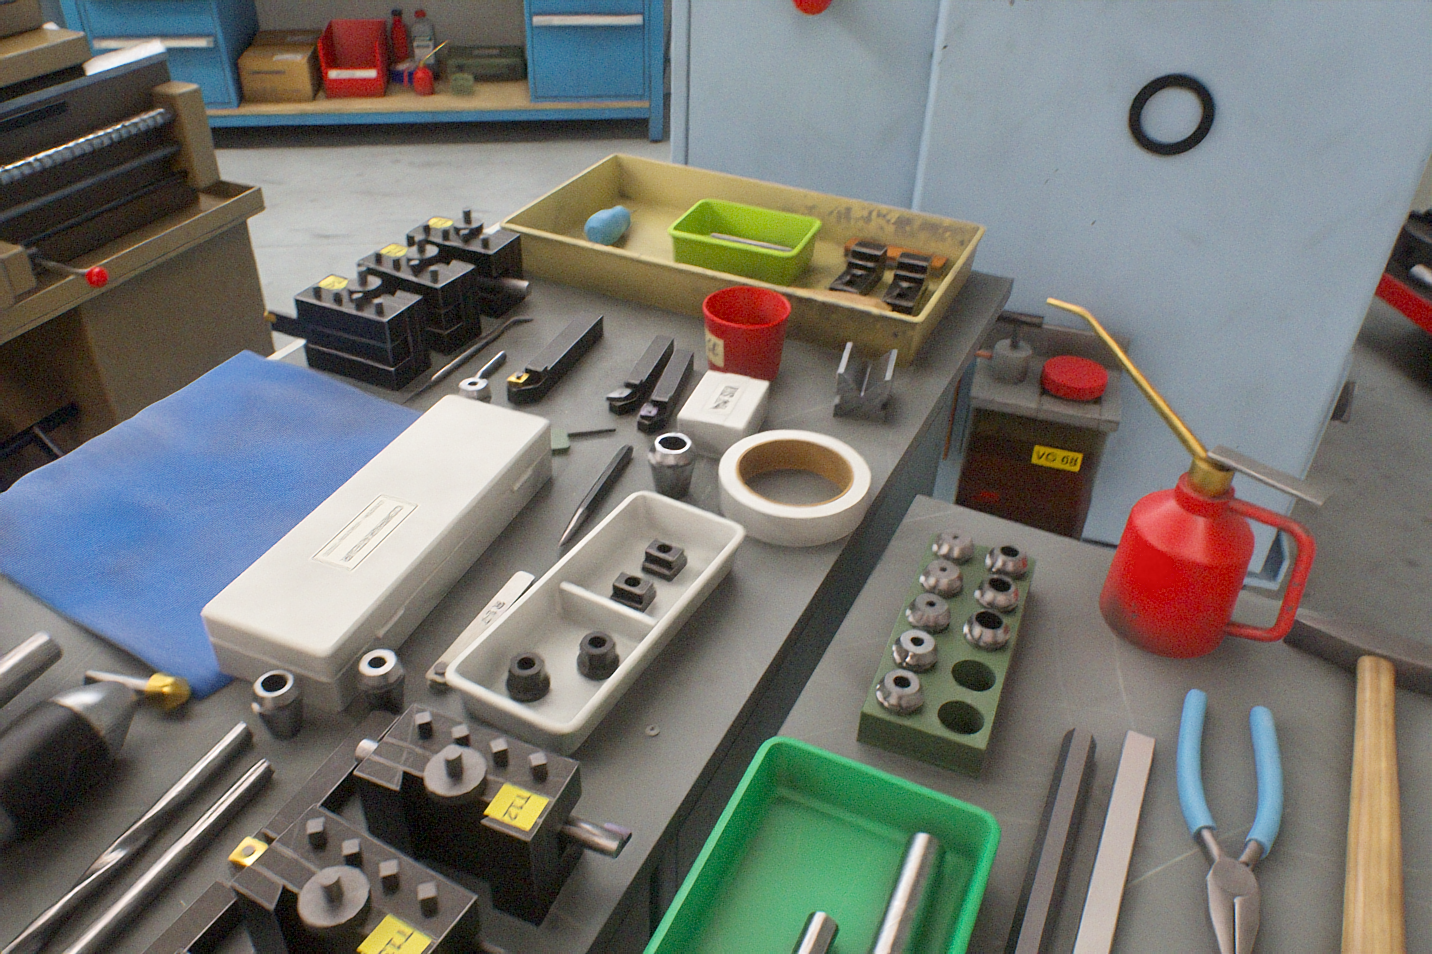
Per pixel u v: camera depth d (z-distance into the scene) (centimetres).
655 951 47.4
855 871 54.7
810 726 62.6
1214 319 118.3
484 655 61.6
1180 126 108.9
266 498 75.6
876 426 85.8
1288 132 106.3
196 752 58.0
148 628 64.8
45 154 181.5
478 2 449.8
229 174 389.7
